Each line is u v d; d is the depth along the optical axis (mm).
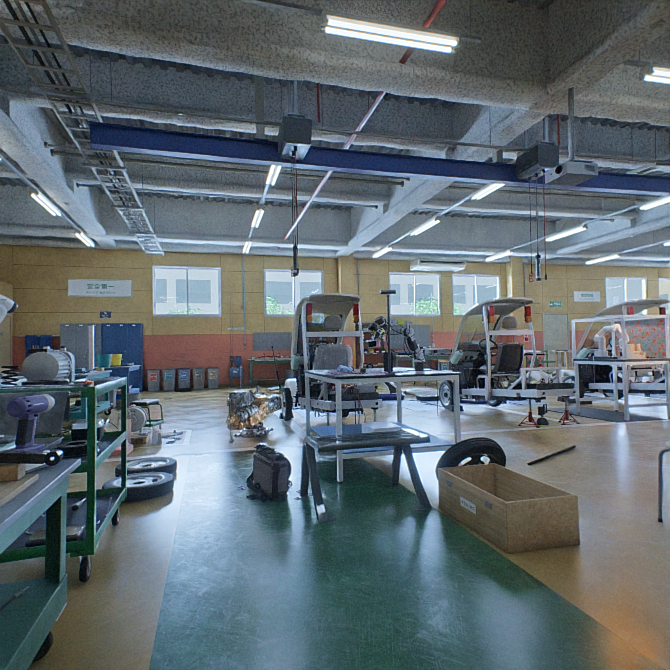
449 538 2468
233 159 5817
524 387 5982
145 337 12763
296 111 5477
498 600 1873
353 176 10062
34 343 11951
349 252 13502
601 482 3452
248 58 4542
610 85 5708
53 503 1662
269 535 2551
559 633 1665
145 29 4203
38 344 12047
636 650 1581
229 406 5099
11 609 1461
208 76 6583
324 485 3456
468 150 6890
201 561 2263
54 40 4282
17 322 11997
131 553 2384
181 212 11726
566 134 8141
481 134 6787
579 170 5048
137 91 6327
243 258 13527
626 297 17139
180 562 2260
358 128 6239
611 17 4673
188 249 12891
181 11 4412
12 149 6507
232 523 2742
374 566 2167
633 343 6836
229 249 13183
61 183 7856
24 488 1342
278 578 2075
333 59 4647
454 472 2971
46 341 12027
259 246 13542
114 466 4222
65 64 6123
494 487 3042
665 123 6122
